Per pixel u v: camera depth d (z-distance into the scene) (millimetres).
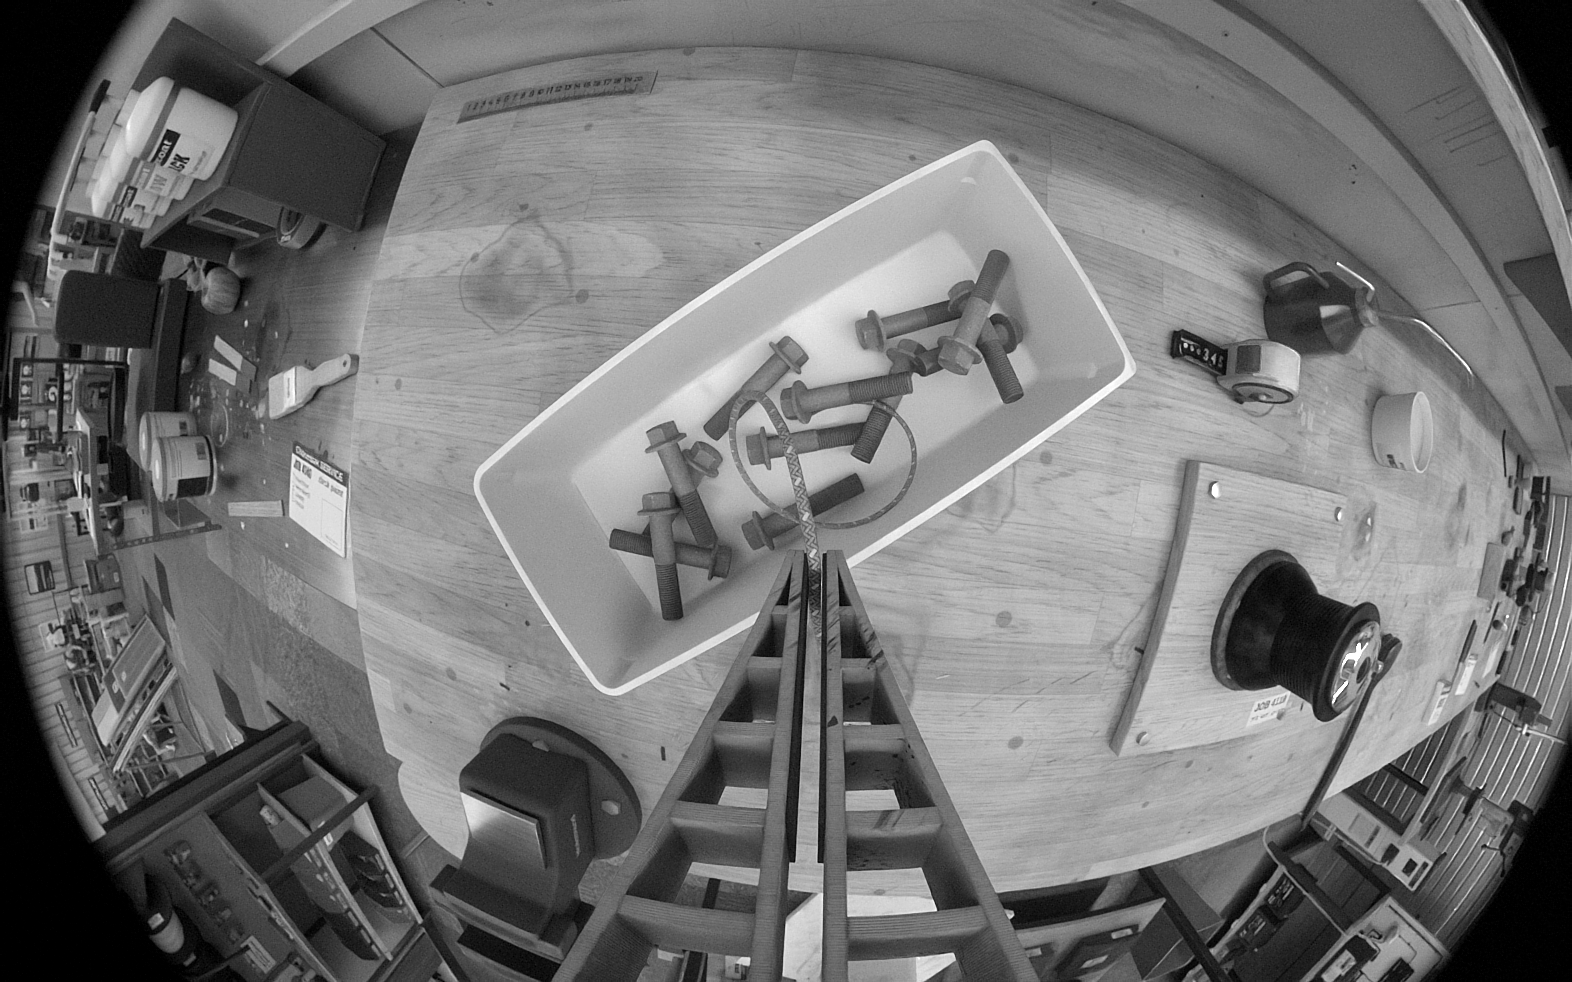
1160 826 336
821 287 294
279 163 228
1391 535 307
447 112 316
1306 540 297
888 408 284
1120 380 220
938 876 52
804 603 101
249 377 389
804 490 116
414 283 327
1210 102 235
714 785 69
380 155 365
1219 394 311
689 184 316
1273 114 205
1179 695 309
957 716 333
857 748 68
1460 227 122
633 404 291
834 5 261
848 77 306
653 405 315
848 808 341
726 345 295
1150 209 304
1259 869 1285
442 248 324
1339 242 298
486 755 290
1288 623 243
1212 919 896
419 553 340
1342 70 118
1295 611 242
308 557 402
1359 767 326
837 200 314
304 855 858
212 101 120
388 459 337
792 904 1325
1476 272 136
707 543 300
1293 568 269
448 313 327
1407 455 249
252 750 1000
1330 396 304
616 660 262
